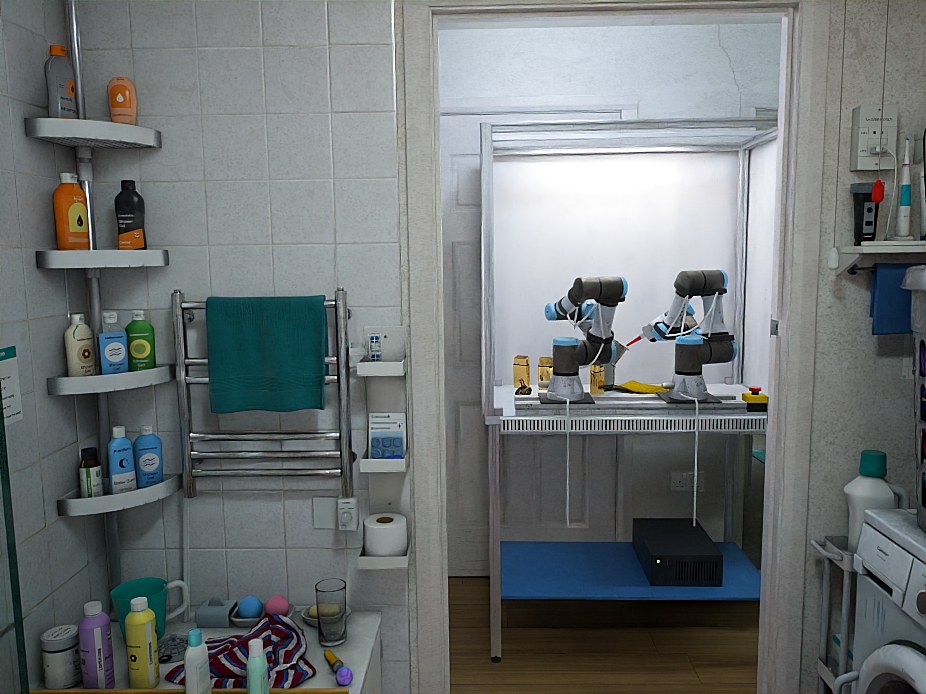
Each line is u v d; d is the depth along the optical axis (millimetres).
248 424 1884
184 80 1781
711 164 2979
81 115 1753
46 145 1680
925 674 1398
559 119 3084
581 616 2975
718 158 2974
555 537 3310
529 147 2965
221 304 1763
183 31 1767
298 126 1789
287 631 1759
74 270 1789
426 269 1813
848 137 1770
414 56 1750
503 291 3078
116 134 1671
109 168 1810
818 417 1855
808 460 1854
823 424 1857
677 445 3247
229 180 1809
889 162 1735
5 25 1538
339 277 1833
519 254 3053
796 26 1750
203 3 1758
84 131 1628
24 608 1580
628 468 3249
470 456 3273
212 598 1880
